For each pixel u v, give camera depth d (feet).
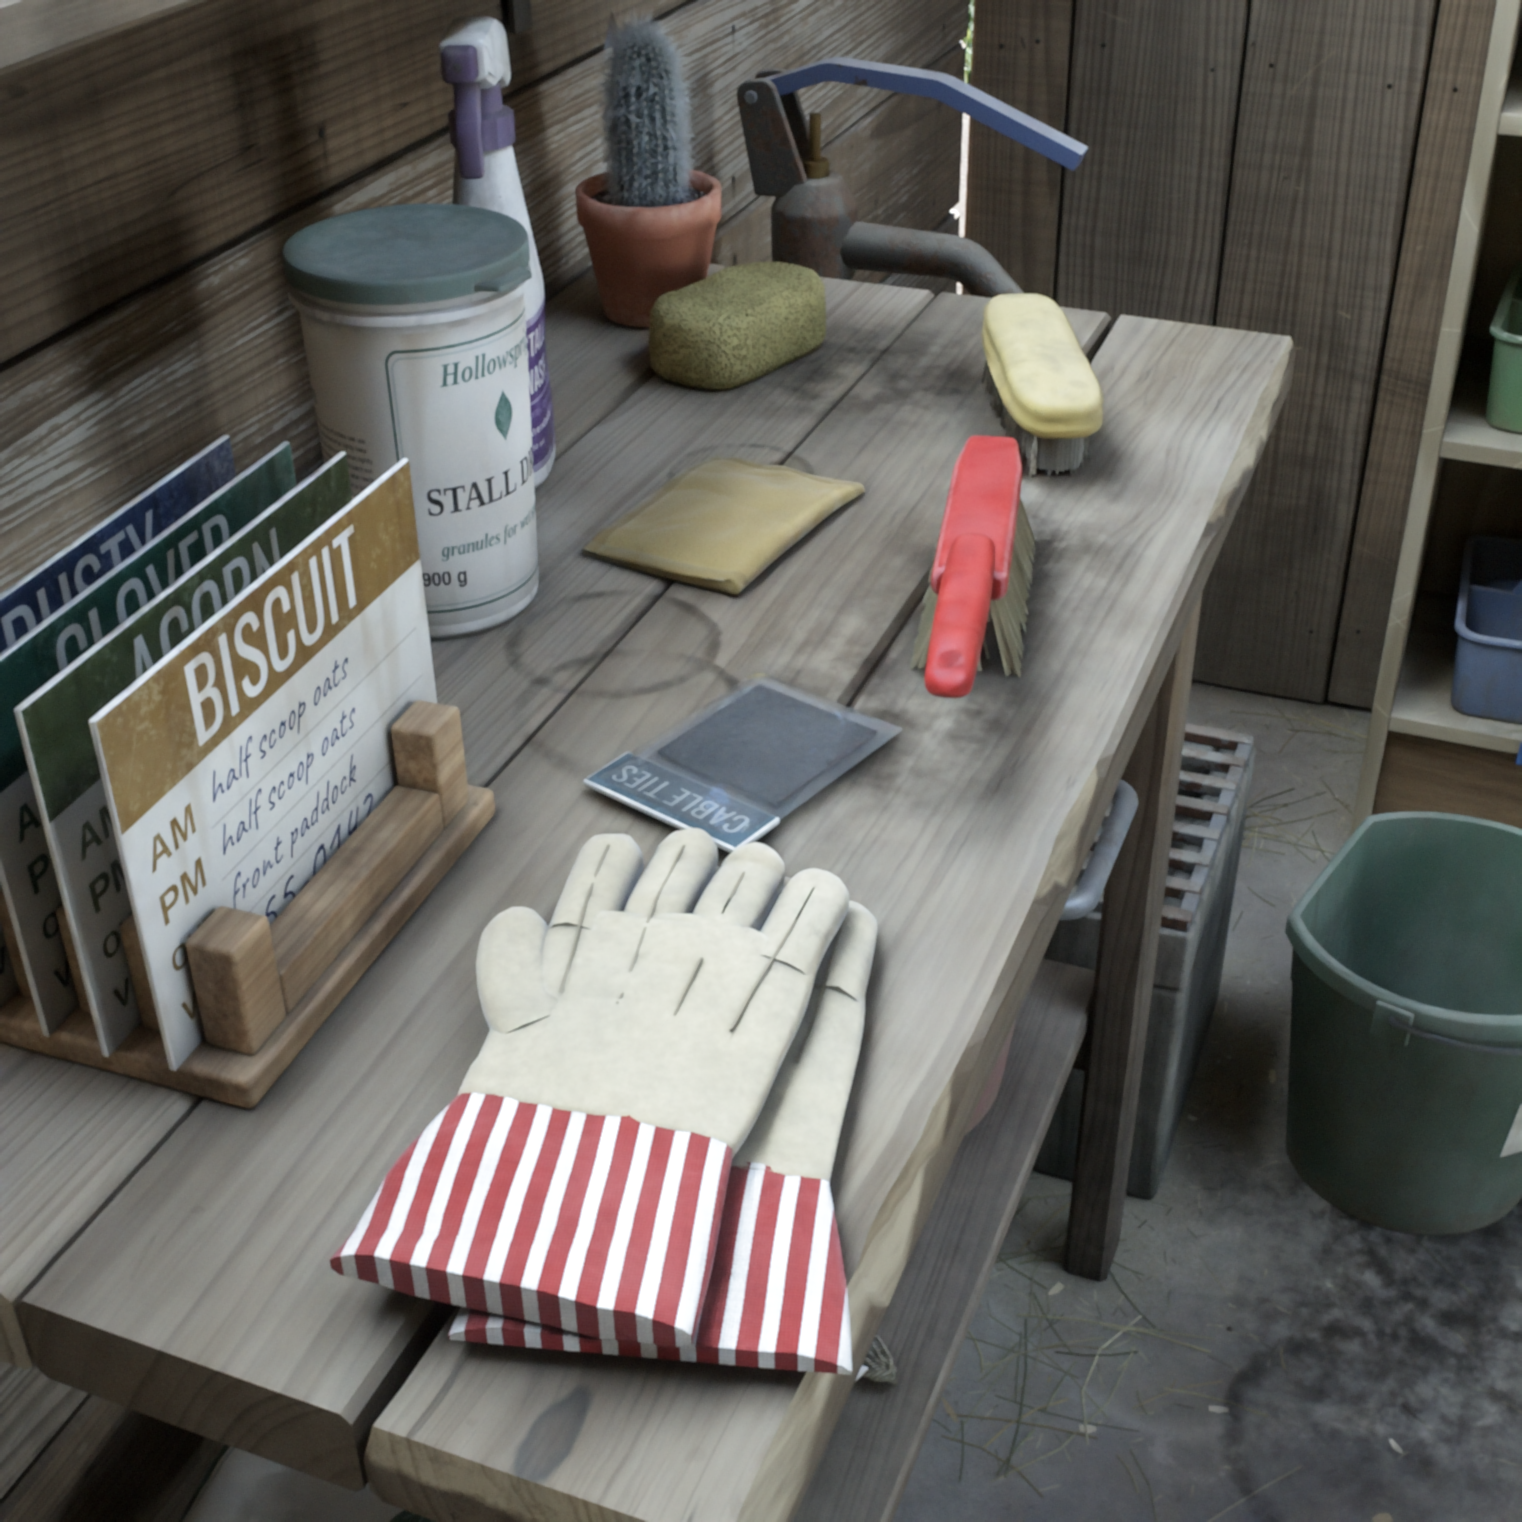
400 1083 2.346
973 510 3.172
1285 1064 6.510
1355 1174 5.819
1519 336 6.361
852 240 5.243
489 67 3.271
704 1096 2.176
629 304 4.390
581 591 3.384
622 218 4.240
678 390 4.128
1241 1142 6.207
